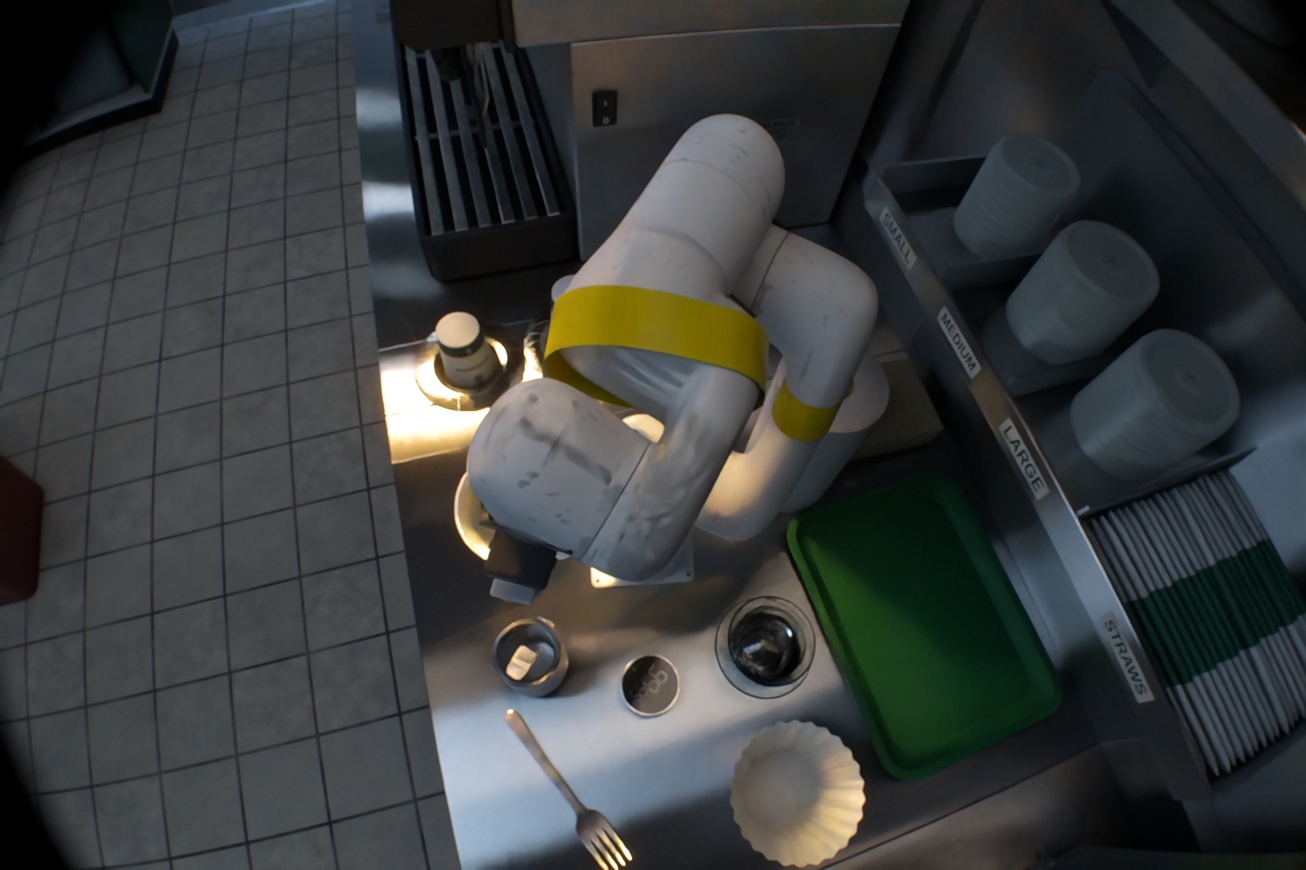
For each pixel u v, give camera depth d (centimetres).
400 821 142.7
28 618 148.6
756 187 38.4
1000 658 81.5
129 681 146.9
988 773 75.4
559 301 35.5
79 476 167.4
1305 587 50.0
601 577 80.4
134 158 222.1
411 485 83.4
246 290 200.5
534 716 73.1
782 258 45.9
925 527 88.4
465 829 67.2
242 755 144.0
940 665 80.3
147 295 195.8
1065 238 52.3
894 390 92.3
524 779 70.1
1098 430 52.5
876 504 88.5
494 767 70.3
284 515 170.5
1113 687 74.2
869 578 84.4
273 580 162.8
